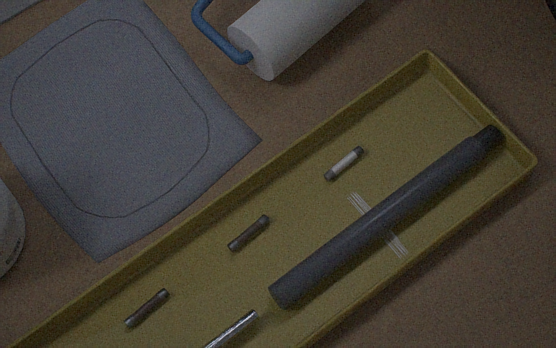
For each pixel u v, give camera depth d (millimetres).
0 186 593
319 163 646
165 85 674
